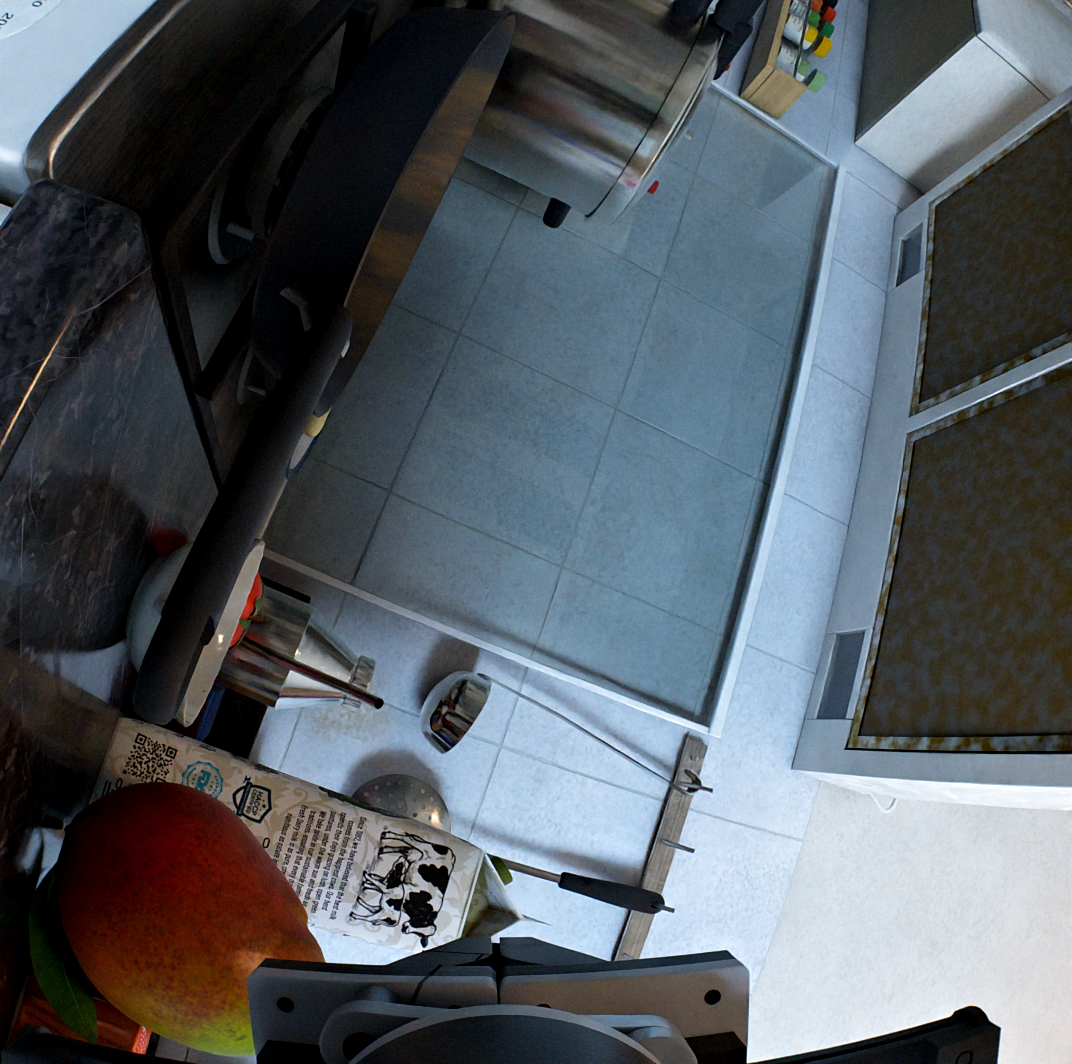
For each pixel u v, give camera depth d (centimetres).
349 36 28.4
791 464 97.7
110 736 35.7
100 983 24.0
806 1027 83.1
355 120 28.5
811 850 88.3
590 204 62.7
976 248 92.1
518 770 78.5
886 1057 10.6
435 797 71.3
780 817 87.0
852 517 98.6
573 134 55.9
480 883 41.8
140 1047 31.6
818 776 86.7
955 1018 11.3
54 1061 9.1
